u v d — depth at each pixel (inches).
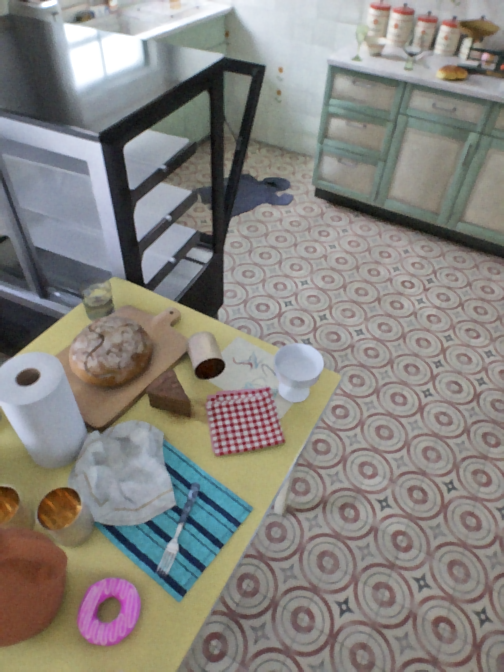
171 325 51.21
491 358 90.95
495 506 70.54
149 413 43.74
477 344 93.36
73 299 67.85
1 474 39.07
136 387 44.63
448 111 96.24
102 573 34.23
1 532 26.42
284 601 60.61
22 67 54.70
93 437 39.77
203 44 126.67
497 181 101.39
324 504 69.64
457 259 112.26
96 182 48.42
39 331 74.74
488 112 94.17
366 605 60.68
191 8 125.42
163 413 43.80
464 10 104.77
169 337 49.19
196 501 38.01
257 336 92.34
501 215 105.33
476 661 57.02
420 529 67.70
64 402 35.78
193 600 33.28
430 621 59.78
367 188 117.11
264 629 58.37
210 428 42.77
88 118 46.00
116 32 121.30
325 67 126.74
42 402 33.73
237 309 97.33
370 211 123.48
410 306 100.18
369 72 99.47
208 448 41.51
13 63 55.47
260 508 38.02
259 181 132.44
